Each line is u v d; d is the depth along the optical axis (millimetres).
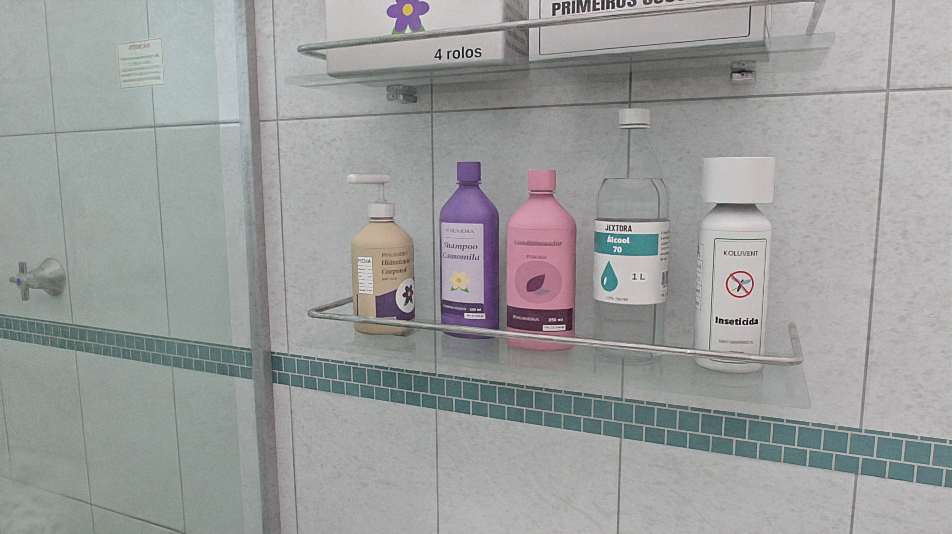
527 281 686
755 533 724
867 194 637
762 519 719
